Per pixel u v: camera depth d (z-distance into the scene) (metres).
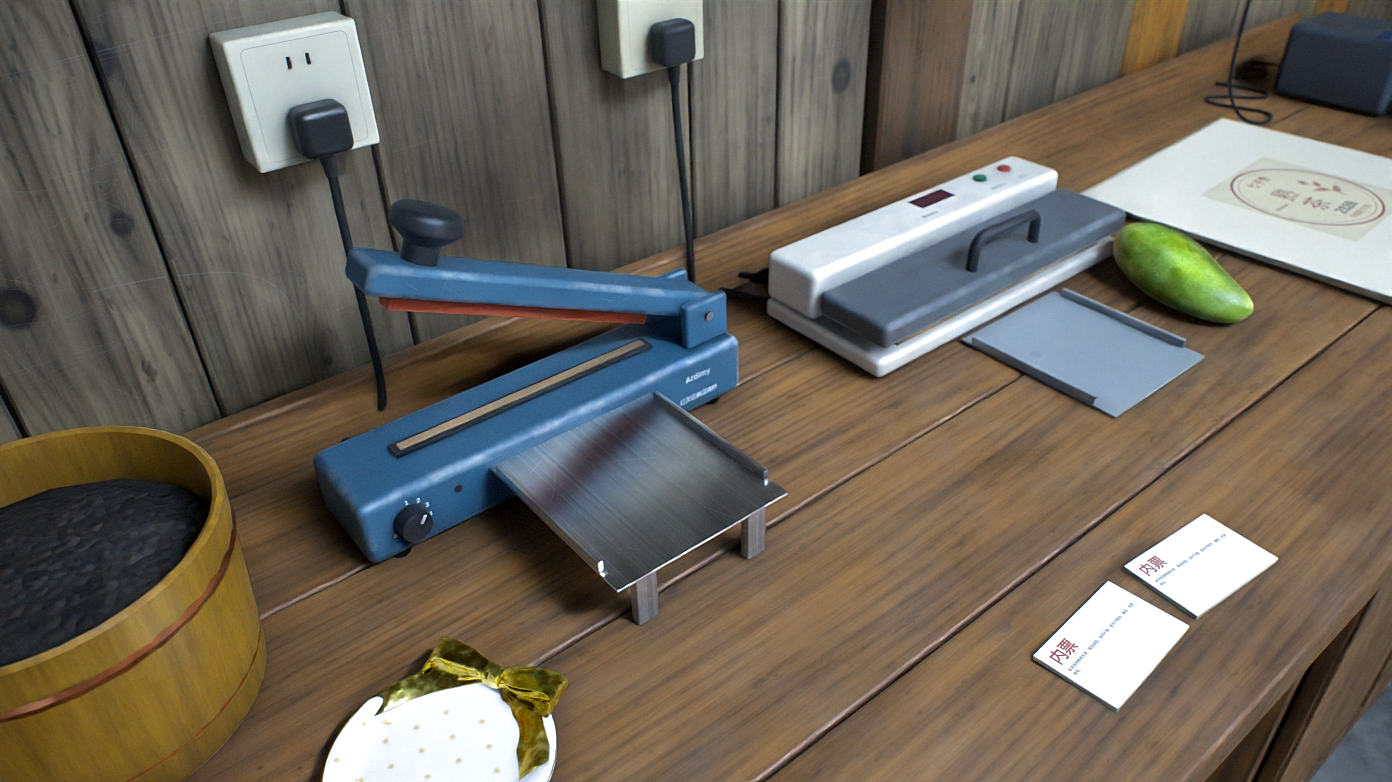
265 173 0.710
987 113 1.235
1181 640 0.620
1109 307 0.935
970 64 1.171
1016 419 0.812
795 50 0.984
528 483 0.686
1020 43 1.214
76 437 0.601
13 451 0.591
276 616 0.651
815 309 0.887
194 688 0.533
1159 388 0.844
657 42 0.815
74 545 0.557
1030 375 0.861
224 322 0.738
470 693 0.590
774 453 0.781
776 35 0.960
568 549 0.697
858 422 0.812
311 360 0.796
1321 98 1.391
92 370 0.694
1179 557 0.674
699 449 0.713
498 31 0.777
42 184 0.627
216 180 0.691
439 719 0.576
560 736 0.571
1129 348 0.891
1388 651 1.281
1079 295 0.955
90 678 0.477
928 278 0.887
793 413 0.824
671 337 0.815
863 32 1.033
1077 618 0.632
